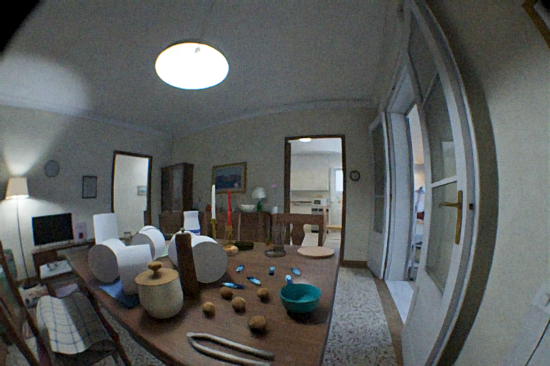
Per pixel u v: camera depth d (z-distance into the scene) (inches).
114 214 30.28
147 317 11.75
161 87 71.11
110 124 83.66
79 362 9.93
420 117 35.54
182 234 16.38
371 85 80.44
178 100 90.26
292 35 49.13
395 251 86.77
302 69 73.51
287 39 51.58
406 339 37.99
